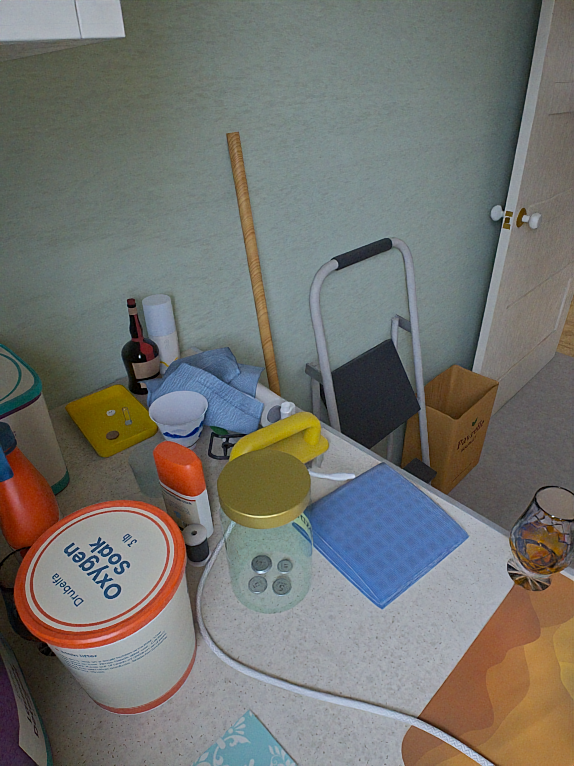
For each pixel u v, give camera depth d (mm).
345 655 453
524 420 2177
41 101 619
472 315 1897
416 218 1353
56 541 391
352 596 505
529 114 1366
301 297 1141
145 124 729
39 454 589
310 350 1245
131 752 387
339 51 932
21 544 439
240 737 394
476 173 1495
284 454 471
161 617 356
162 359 857
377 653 453
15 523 432
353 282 1262
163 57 706
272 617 488
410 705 413
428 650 454
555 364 2566
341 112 1001
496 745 381
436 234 1464
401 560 525
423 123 1209
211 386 718
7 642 443
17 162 628
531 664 435
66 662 355
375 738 392
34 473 456
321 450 650
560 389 2371
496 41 1296
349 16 914
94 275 768
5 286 679
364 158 1106
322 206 1072
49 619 333
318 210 1068
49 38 169
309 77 908
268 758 380
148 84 707
